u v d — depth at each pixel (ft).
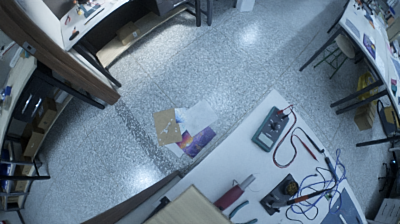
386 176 3.076
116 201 3.560
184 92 4.336
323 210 1.351
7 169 1.779
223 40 4.794
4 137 1.182
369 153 3.727
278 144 1.578
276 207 1.297
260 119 1.659
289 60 4.631
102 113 4.205
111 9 2.164
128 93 4.352
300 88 4.374
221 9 5.225
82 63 2.670
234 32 4.894
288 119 1.563
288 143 1.588
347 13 2.216
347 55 3.092
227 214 1.411
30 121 1.920
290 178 1.465
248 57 4.626
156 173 3.796
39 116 2.992
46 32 1.367
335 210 1.324
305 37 4.958
